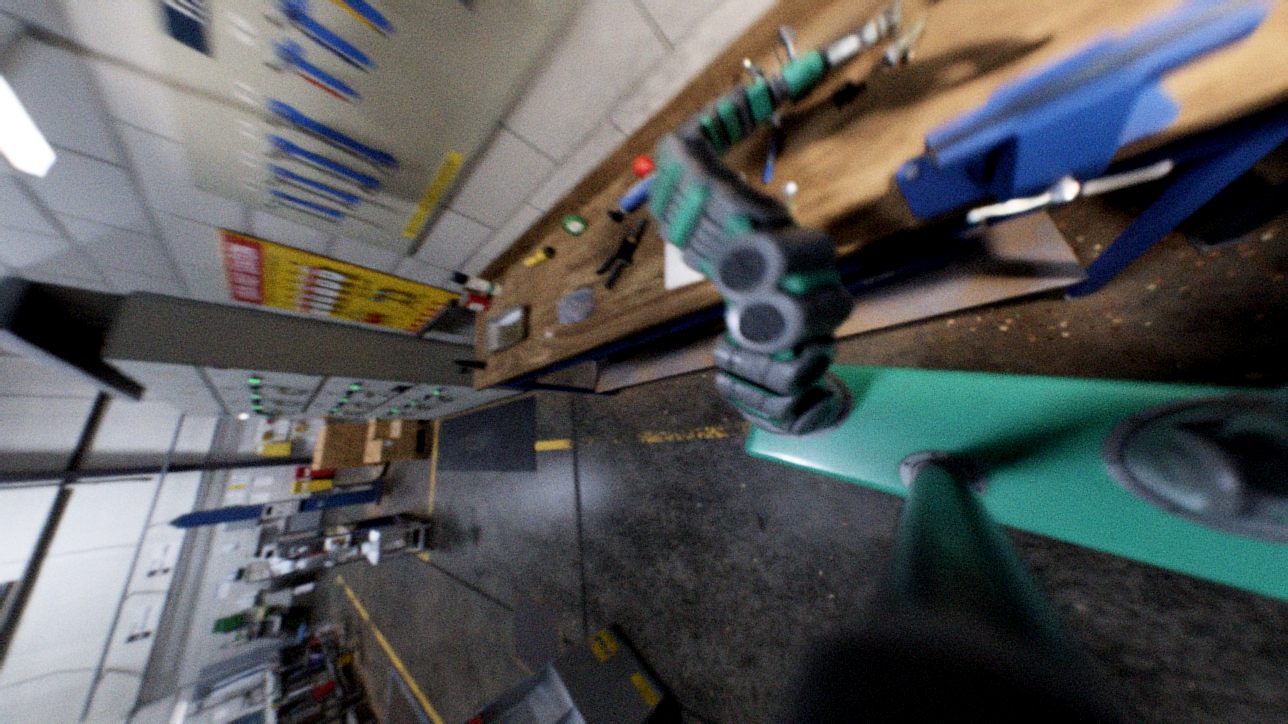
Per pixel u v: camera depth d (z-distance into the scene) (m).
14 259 1.216
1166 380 0.816
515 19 0.630
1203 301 0.799
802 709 0.068
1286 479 0.214
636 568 1.821
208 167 0.892
